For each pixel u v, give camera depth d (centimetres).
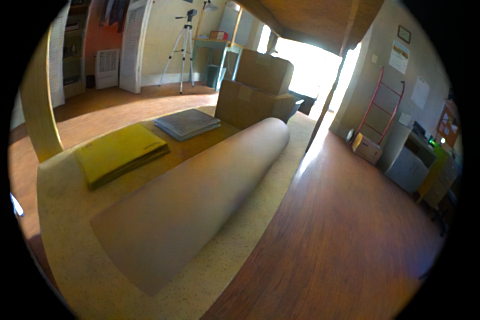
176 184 15.3
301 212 60.8
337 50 74.0
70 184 18.8
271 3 50.6
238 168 21.3
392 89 116.7
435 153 76.3
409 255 38.6
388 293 24.3
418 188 96.3
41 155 17.4
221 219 17.4
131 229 10.0
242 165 22.1
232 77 220.1
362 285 31.6
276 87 47.0
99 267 11.6
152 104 120.2
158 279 9.6
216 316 24.5
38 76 10.0
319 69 300.0
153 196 13.3
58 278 6.0
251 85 50.6
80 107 90.8
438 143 84.1
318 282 35.1
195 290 14.3
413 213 74.7
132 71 124.4
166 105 123.8
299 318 24.8
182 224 13.0
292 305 28.7
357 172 107.3
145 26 97.7
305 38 82.0
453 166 44.5
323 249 46.4
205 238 15.1
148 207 12.2
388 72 111.2
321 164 101.0
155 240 10.7
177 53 182.8
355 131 169.7
